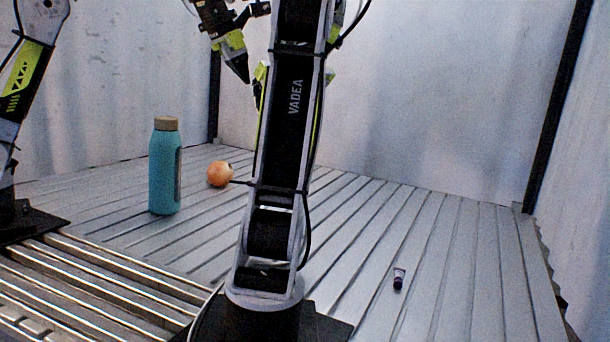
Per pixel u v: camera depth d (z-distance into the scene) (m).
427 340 0.599
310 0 0.445
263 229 0.447
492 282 0.792
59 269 0.597
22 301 0.554
